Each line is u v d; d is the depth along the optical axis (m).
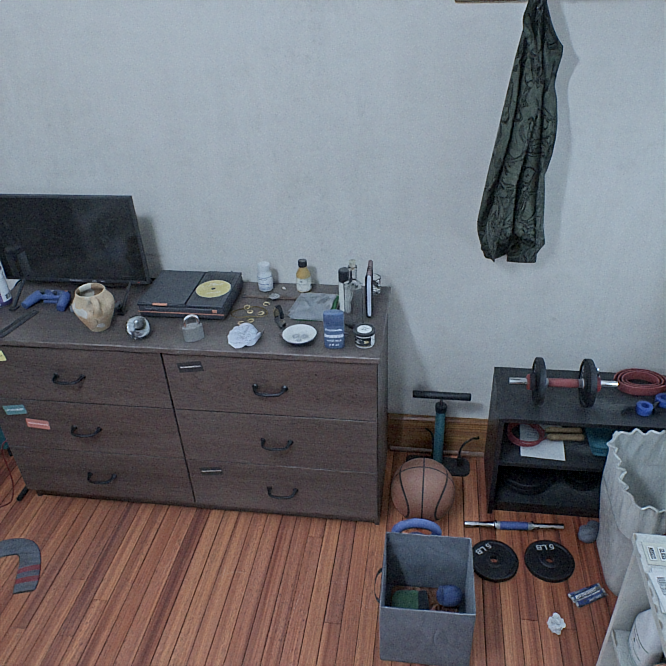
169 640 2.074
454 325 2.402
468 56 1.892
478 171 2.073
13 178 2.323
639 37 1.803
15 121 2.202
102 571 2.304
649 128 1.930
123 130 2.165
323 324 1.968
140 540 2.412
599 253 2.168
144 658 2.026
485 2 1.809
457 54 1.893
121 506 2.556
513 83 1.810
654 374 2.311
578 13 1.792
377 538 2.376
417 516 2.318
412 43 1.894
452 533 2.382
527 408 2.232
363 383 2.017
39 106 2.161
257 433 2.200
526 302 2.307
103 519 2.504
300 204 2.222
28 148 2.250
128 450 2.337
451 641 1.891
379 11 1.859
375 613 2.124
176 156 2.190
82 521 2.500
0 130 2.228
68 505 2.571
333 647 2.032
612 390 2.295
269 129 2.094
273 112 2.062
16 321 2.205
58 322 2.195
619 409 2.208
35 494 2.628
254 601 2.179
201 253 2.385
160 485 2.418
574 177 2.041
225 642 2.060
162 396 2.168
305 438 2.181
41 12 1.993
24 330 2.161
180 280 2.281
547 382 2.202
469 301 2.337
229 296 2.189
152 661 2.017
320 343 2.025
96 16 1.977
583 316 2.306
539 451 2.336
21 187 2.339
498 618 2.092
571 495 2.422
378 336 2.045
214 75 2.024
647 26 1.786
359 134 2.062
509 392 2.308
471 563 1.964
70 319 2.208
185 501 2.448
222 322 2.153
